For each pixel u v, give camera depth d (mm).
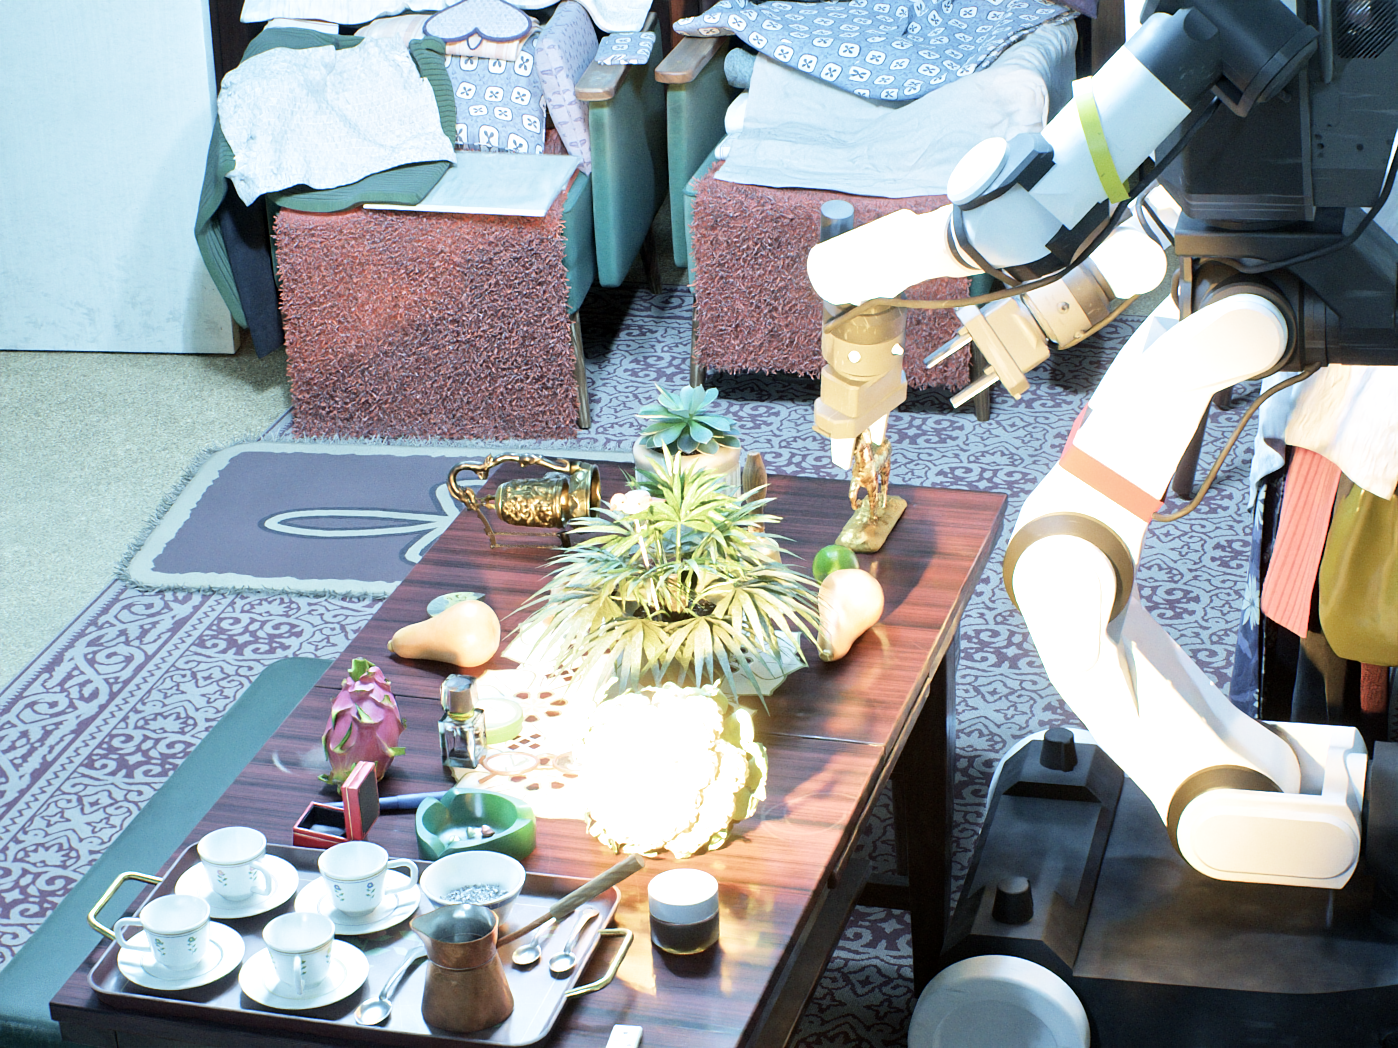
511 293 5171
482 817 2903
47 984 3010
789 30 5343
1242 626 3878
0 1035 2976
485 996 2585
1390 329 3175
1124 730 3462
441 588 3380
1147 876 3590
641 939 2721
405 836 2899
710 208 5160
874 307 3228
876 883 3637
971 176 2971
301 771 3019
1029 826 3663
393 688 3171
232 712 3526
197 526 4992
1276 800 3407
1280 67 2863
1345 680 3753
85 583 4841
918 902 3620
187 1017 2625
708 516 3098
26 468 5271
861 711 3087
